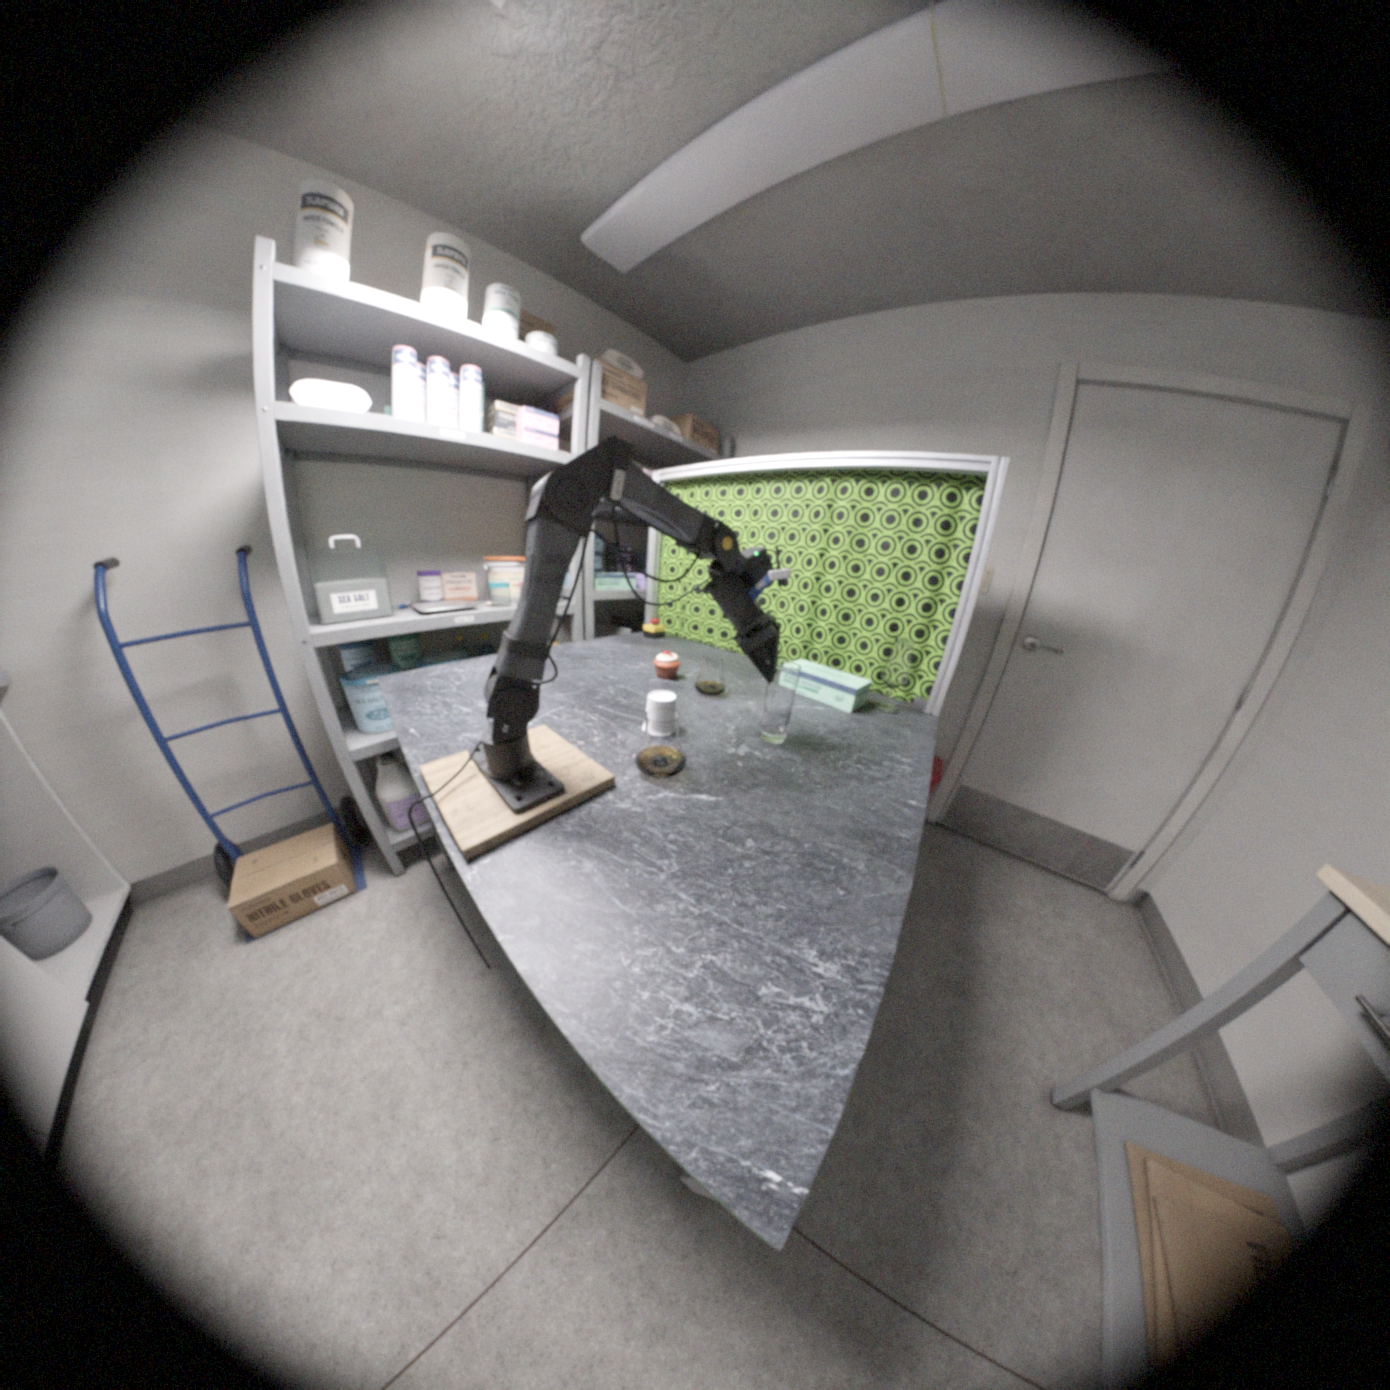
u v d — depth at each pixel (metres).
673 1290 0.265
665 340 1.446
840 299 1.017
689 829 0.412
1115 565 0.862
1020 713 1.212
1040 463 0.919
